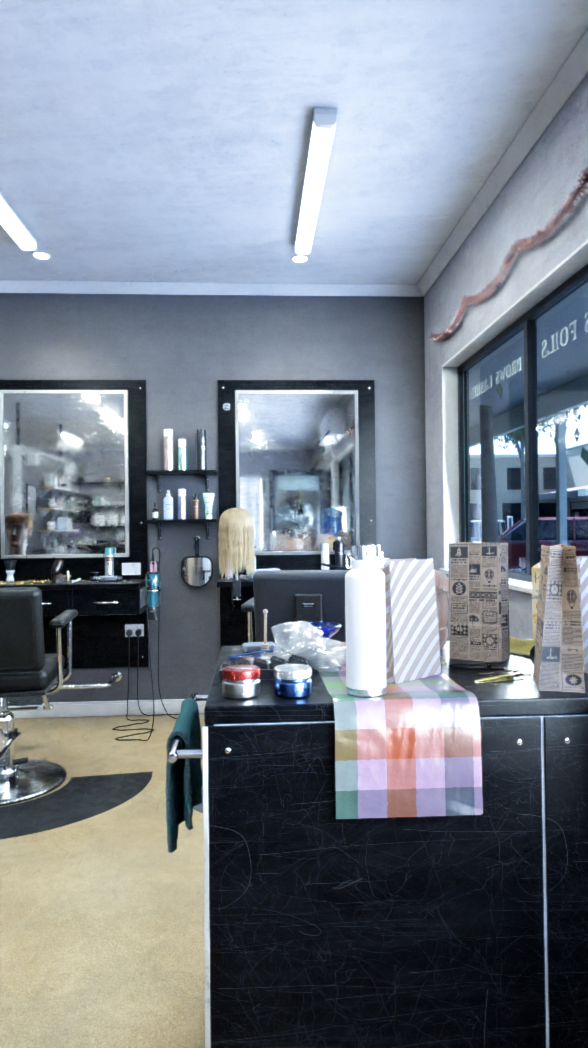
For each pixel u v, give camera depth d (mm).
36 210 3293
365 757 1180
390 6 2033
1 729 3097
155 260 3913
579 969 1215
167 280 4228
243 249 3772
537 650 1337
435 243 3722
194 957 1853
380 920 1195
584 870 1216
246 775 1183
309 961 1187
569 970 1213
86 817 2753
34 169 2921
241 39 2161
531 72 2335
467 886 1204
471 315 3454
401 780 1185
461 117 2584
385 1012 1194
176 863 2372
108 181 3025
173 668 4303
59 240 3633
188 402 4316
